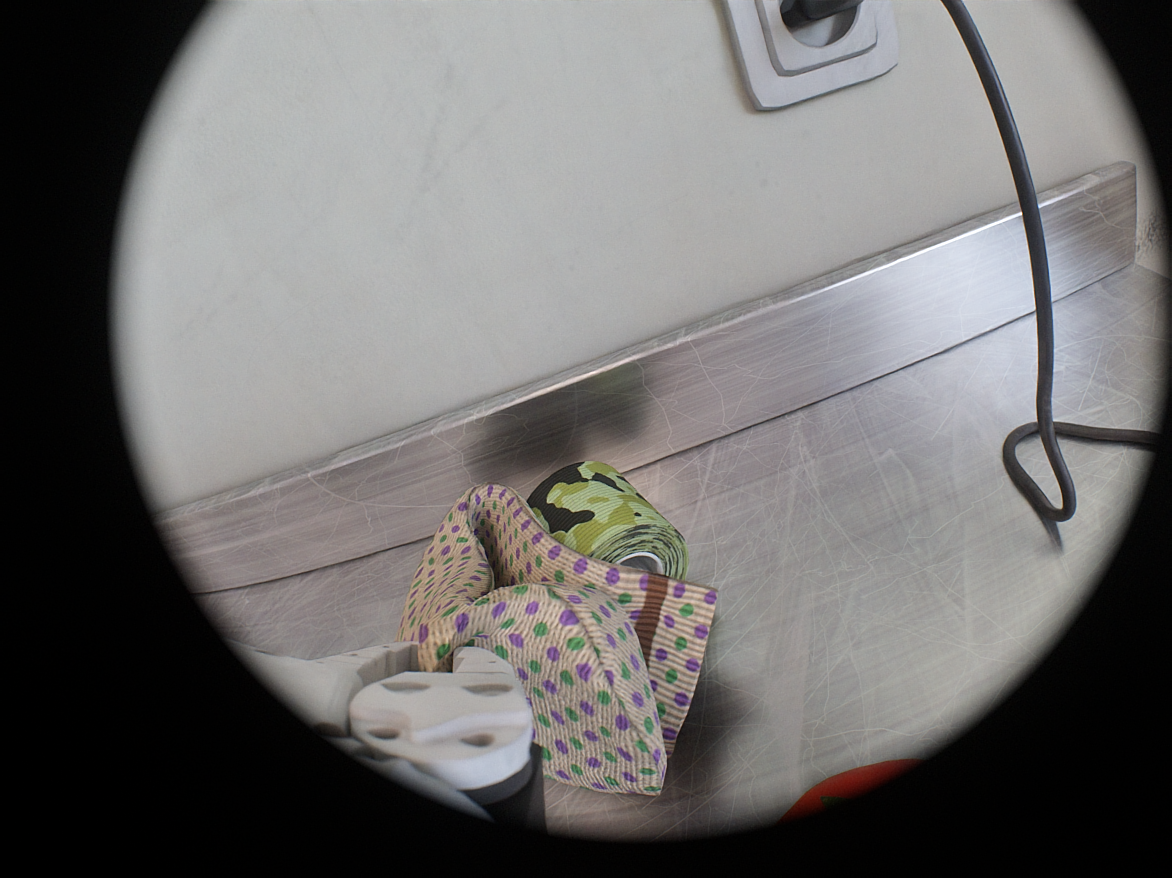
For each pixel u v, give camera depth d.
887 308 0.245
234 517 0.247
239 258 0.216
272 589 0.262
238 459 0.259
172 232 0.206
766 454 0.242
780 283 0.257
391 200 0.217
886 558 0.169
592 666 0.105
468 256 0.231
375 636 0.211
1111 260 0.254
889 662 0.136
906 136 0.235
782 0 0.204
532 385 0.247
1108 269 0.256
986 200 0.254
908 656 0.135
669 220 0.237
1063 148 0.247
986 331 0.260
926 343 0.257
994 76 0.124
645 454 0.261
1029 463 0.179
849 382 0.260
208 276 0.217
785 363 0.250
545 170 0.221
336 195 0.212
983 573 0.149
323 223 0.216
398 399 0.256
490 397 0.262
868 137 0.233
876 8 0.202
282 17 0.180
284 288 0.225
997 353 0.243
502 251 0.233
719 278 0.252
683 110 0.218
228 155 0.198
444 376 0.254
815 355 0.250
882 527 0.182
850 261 0.258
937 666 0.129
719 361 0.244
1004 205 0.256
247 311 0.227
